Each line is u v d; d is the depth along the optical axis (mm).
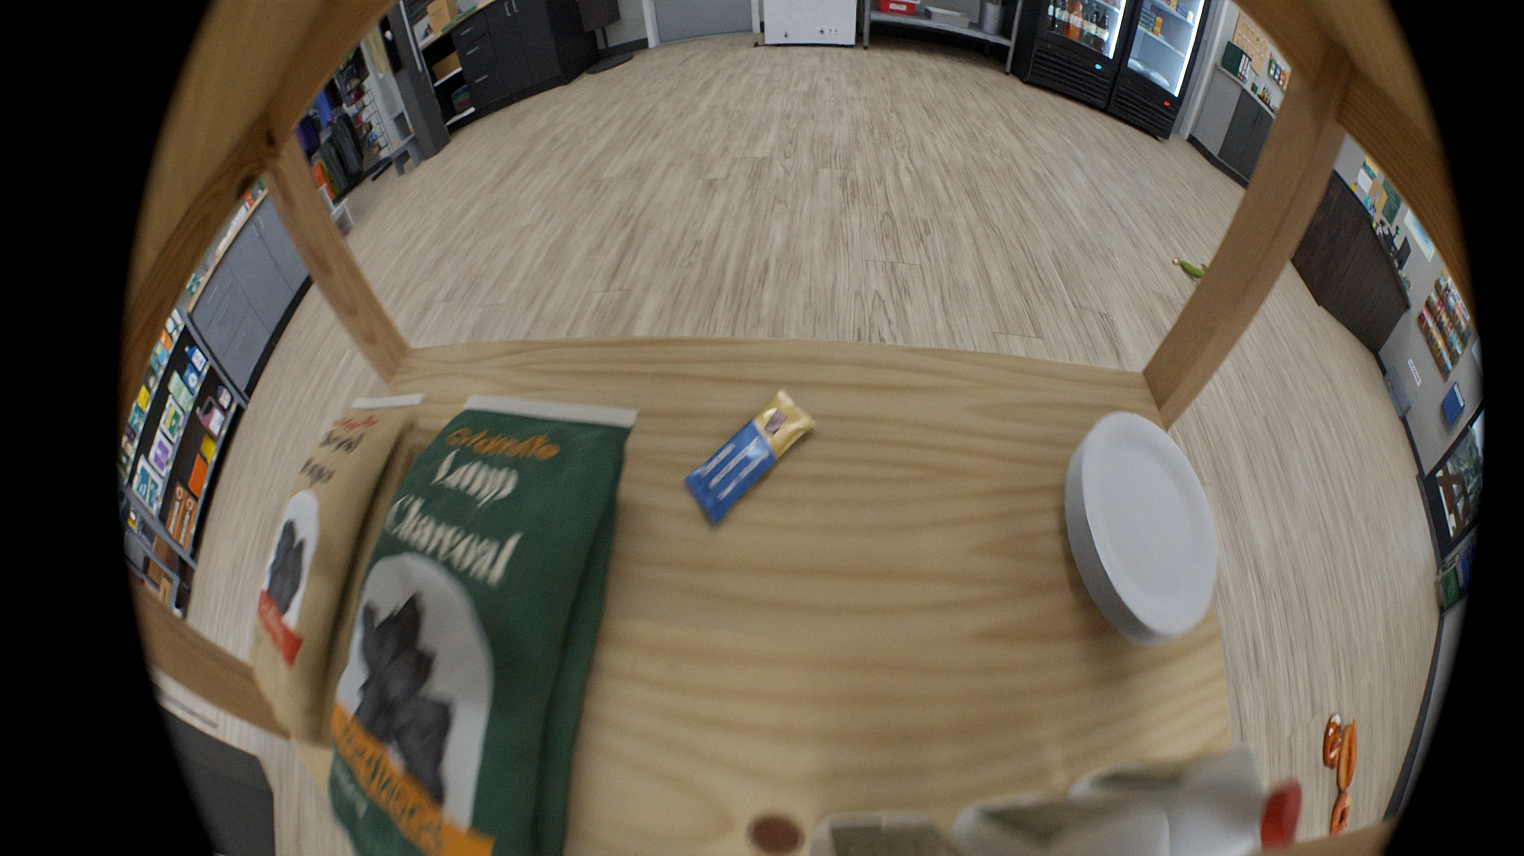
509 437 334
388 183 2220
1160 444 358
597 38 2597
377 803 118
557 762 225
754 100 1645
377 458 322
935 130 1458
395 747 149
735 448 416
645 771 270
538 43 2052
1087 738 261
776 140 1370
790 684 312
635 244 1043
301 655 157
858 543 375
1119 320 881
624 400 466
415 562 225
